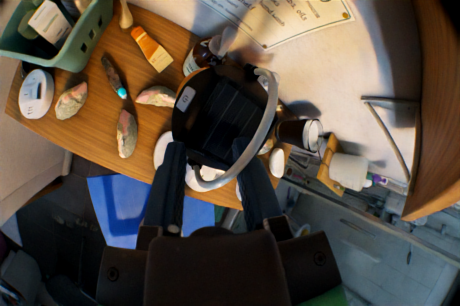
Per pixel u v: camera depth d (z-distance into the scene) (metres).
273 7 0.166
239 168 0.075
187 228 0.498
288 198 1.781
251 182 0.070
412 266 0.380
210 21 0.255
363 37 0.118
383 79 0.151
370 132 0.315
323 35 0.169
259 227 0.057
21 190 0.255
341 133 0.439
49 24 0.065
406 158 0.253
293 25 0.183
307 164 0.900
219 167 0.127
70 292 0.486
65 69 0.174
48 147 0.459
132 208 0.402
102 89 0.252
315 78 0.286
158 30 0.272
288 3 0.145
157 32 0.272
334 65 0.215
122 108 0.284
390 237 0.720
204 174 0.364
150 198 0.062
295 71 0.304
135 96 0.292
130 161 0.316
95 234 0.957
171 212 0.058
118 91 0.258
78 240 0.877
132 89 0.285
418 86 0.088
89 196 0.902
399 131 0.210
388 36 0.081
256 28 0.230
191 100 0.092
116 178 0.366
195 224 0.508
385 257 0.684
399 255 0.560
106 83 0.253
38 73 0.132
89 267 0.942
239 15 0.212
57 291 0.425
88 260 0.935
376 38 0.101
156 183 0.068
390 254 0.650
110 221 0.374
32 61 0.077
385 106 0.187
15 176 0.212
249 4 0.178
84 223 0.899
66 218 0.808
